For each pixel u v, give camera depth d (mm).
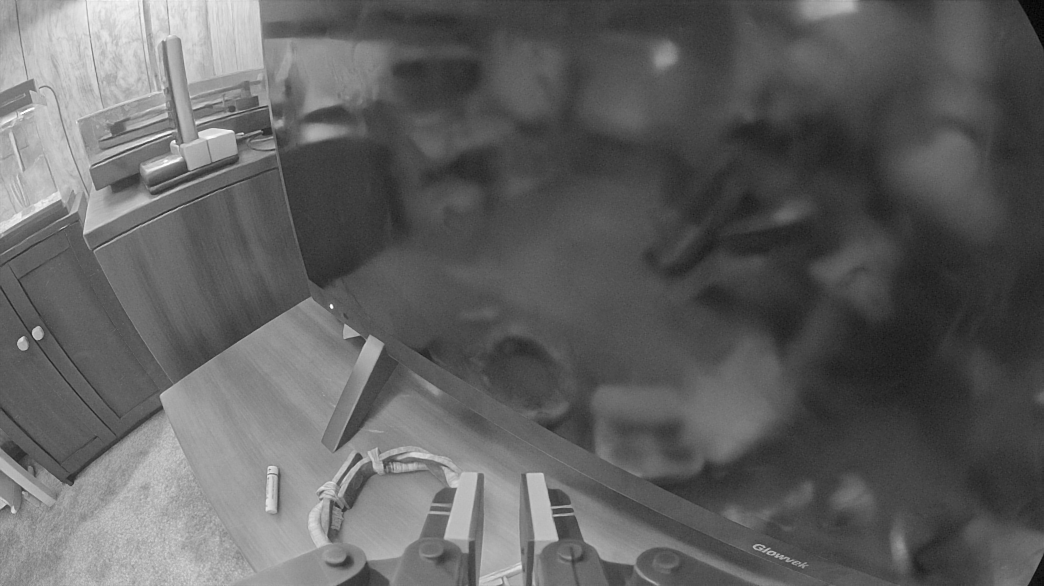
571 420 207
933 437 80
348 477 249
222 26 694
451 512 78
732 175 99
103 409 640
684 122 100
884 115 60
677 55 89
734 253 111
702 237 115
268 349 383
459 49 129
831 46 61
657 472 187
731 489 160
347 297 301
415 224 200
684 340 139
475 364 234
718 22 77
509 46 118
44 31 305
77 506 507
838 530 126
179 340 348
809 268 96
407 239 210
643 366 158
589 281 153
